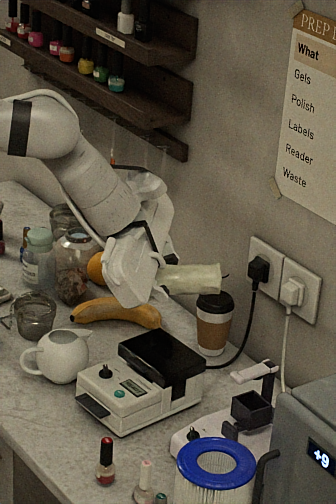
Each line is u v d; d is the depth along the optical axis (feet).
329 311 5.713
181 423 5.727
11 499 5.827
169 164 6.604
